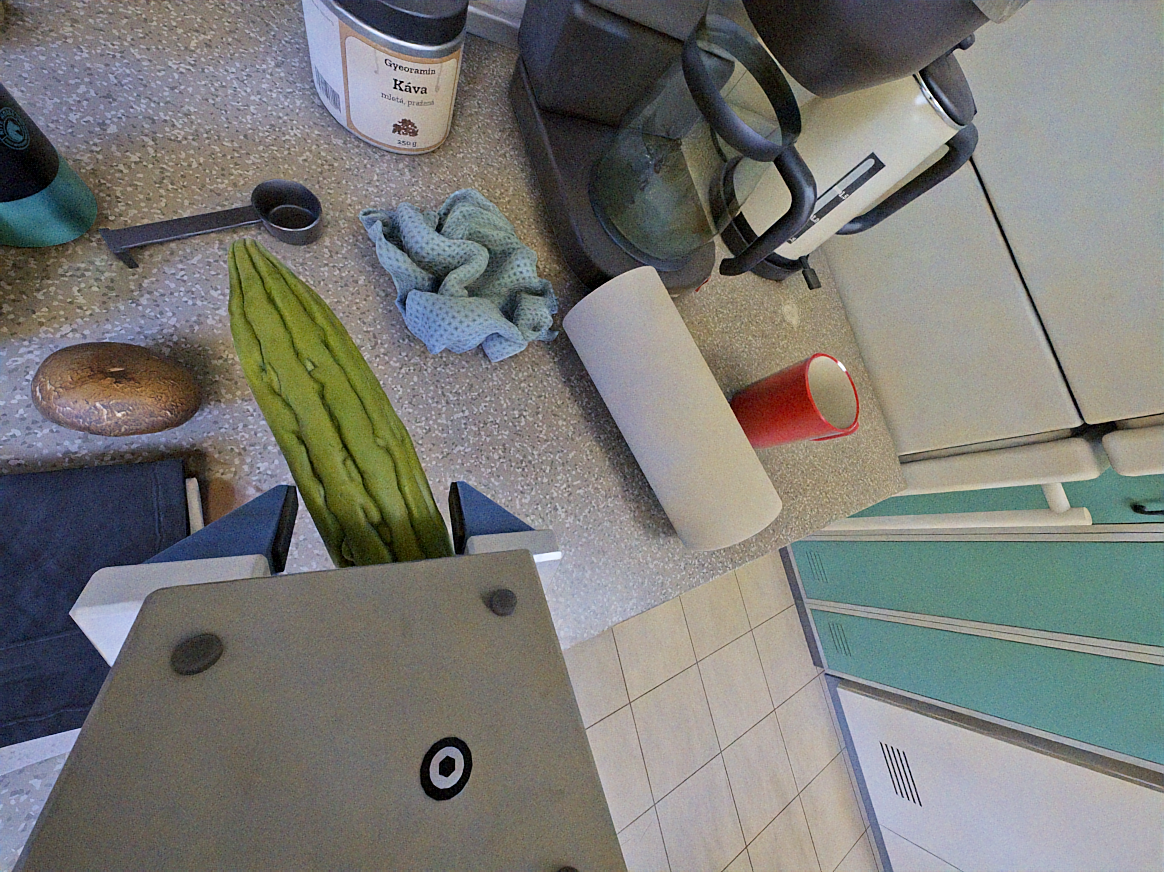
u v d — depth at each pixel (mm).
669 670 1334
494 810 63
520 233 371
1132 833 947
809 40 214
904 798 1385
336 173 305
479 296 324
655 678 1303
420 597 86
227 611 72
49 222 207
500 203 369
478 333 276
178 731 59
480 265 300
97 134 243
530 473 320
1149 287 397
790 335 538
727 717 1395
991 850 1191
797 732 1522
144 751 56
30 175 189
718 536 305
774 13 216
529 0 332
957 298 522
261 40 302
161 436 224
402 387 290
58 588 186
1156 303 395
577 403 356
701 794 1282
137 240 226
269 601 76
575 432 348
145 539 202
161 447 223
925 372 563
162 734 58
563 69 328
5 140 175
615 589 330
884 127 380
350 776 61
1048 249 450
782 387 383
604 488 348
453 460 295
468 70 389
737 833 1308
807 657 1638
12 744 173
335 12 244
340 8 242
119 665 62
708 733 1345
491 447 310
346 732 64
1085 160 419
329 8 244
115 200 239
